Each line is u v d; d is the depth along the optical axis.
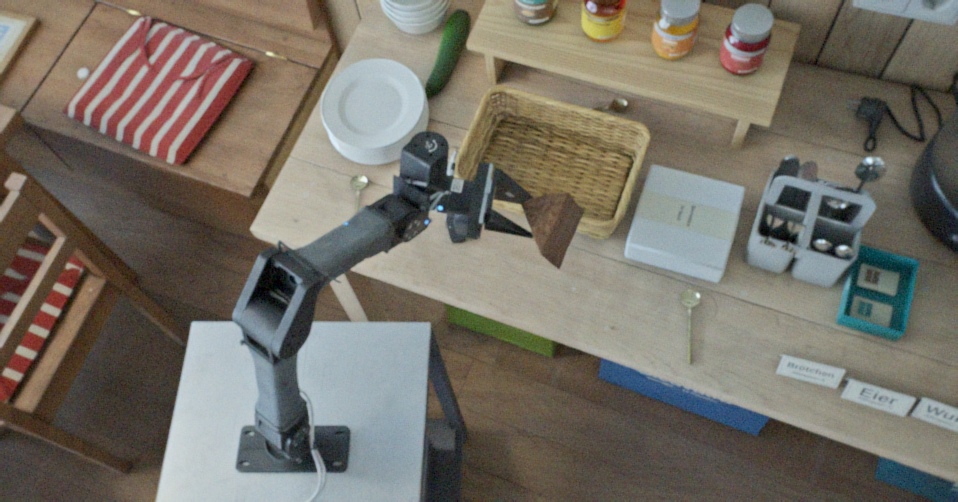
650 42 1.565
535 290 1.510
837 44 1.597
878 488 2.084
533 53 1.580
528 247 1.547
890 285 1.448
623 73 1.543
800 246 1.385
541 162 1.611
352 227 1.221
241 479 1.443
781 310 1.455
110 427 2.321
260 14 2.128
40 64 2.257
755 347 1.432
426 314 2.374
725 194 1.494
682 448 2.159
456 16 1.718
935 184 1.429
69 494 2.255
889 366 1.400
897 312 1.435
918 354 1.406
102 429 2.321
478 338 2.330
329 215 1.613
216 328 1.564
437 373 1.695
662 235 1.472
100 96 2.150
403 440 1.445
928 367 1.395
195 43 2.195
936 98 1.599
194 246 2.533
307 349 1.530
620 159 1.601
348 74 1.667
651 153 1.606
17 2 2.352
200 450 1.471
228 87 2.140
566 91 1.683
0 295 1.942
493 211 1.307
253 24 2.256
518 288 1.514
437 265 1.548
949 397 1.373
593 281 1.507
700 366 1.426
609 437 2.186
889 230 1.498
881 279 1.451
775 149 1.585
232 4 2.141
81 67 2.243
